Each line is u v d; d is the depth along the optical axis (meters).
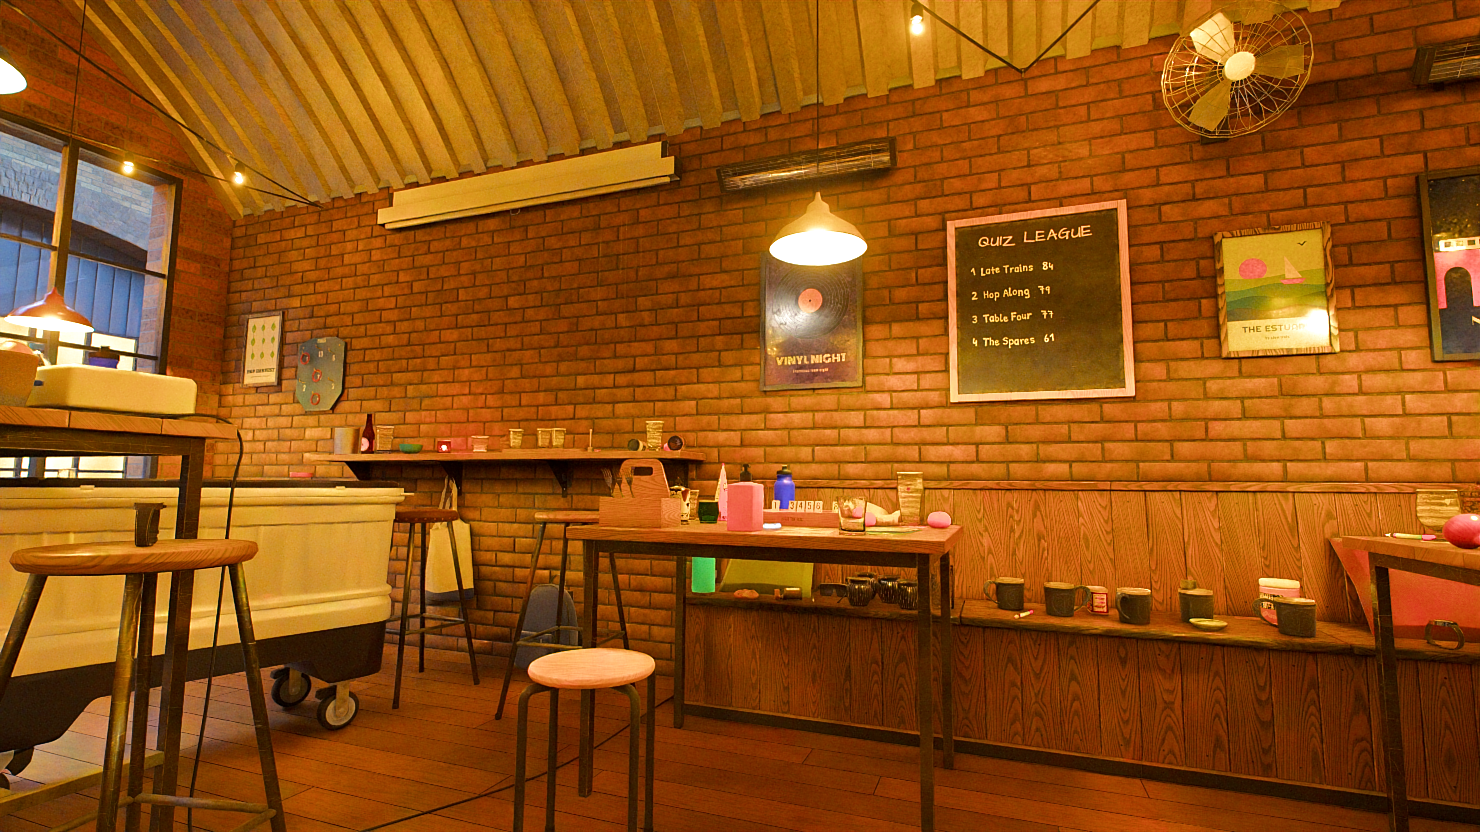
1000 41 2.801
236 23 3.573
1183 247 2.541
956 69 2.891
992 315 2.750
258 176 4.237
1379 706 1.859
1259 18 2.281
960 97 2.886
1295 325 2.388
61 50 3.703
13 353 1.232
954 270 2.809
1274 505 2.324
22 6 3.558
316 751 2.215
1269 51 2.271
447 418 3.713
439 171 3.885
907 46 2.895
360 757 2.169
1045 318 2.678
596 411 3.381
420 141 3.815
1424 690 1.830
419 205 3.816
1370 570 1.813
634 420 3.301
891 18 2.856
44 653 1.783
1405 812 1.728
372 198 4.072
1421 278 2.284
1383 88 2.370
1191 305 2.514
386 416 3.871
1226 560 2.340
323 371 4.058
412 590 3.689
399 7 3.313
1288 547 2.287
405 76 3.556
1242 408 2.433
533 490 3.470
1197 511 2.399
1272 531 2.312
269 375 4.234
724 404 3.140
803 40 2.995
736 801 1.889
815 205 2.130
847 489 2.851
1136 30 2.633
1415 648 1.847
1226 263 2.479
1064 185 2.708
